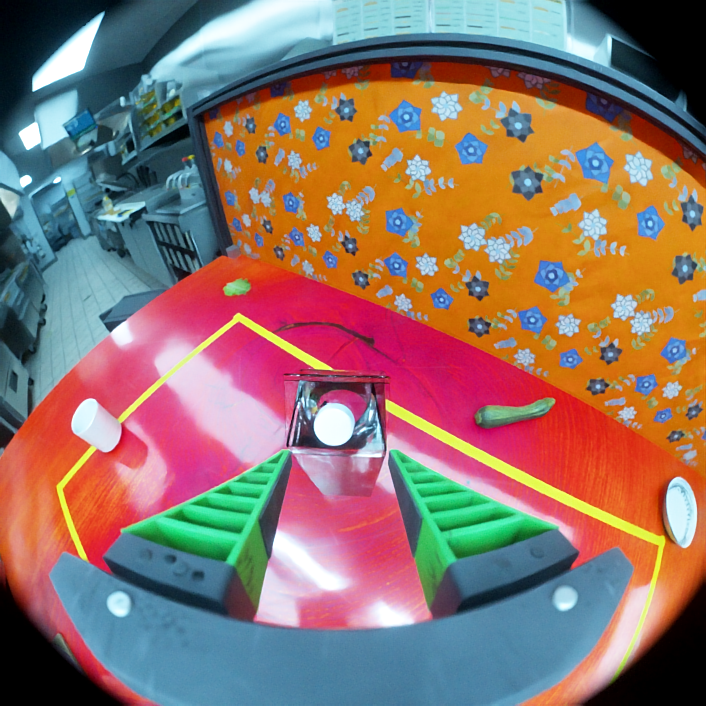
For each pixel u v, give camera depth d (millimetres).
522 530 63
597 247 257
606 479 298
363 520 316
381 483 352
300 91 343
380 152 372
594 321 322
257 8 571
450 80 224
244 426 417
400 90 272
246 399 454
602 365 349
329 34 677
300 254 676
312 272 697
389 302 603
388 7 466
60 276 3215
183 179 1176
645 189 152
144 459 359
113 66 793
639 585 132
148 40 710
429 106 272
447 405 438
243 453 383
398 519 315
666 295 201
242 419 426
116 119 1895
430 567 61
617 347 310
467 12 363
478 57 160
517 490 323
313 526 310
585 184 216
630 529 218
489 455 369
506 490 326
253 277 741
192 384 476
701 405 190
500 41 126
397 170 381
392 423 419
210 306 652
